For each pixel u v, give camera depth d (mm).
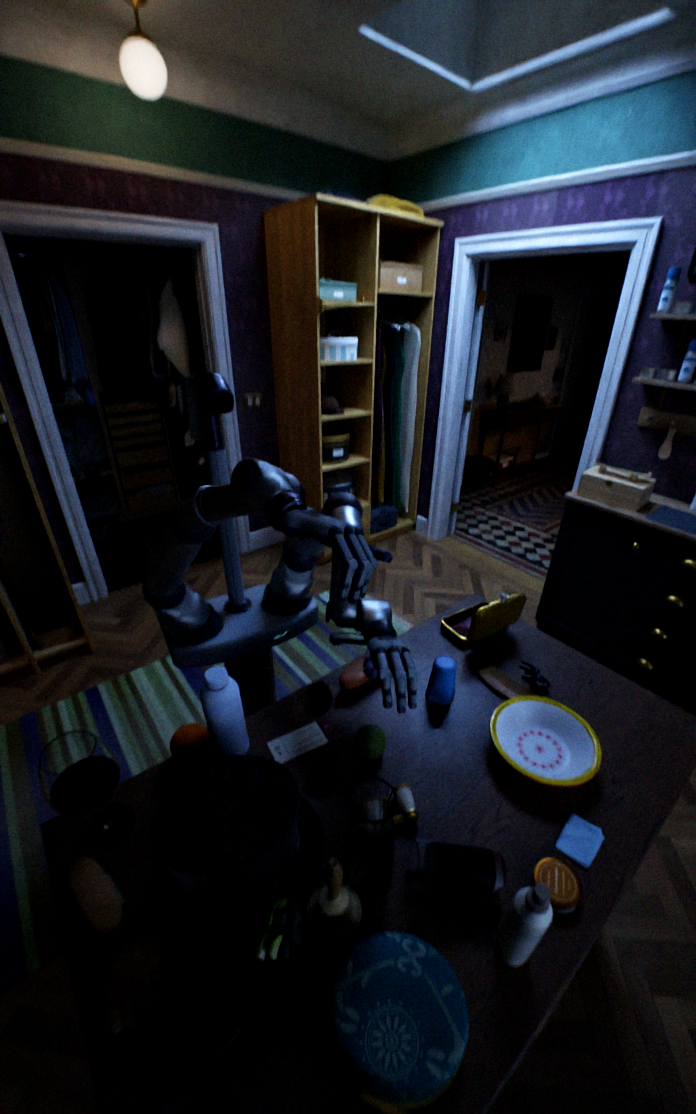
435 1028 462
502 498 4605
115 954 562
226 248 2487
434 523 3634
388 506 3652
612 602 2202
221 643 1270
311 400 2750
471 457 4819
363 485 3323
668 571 1944
